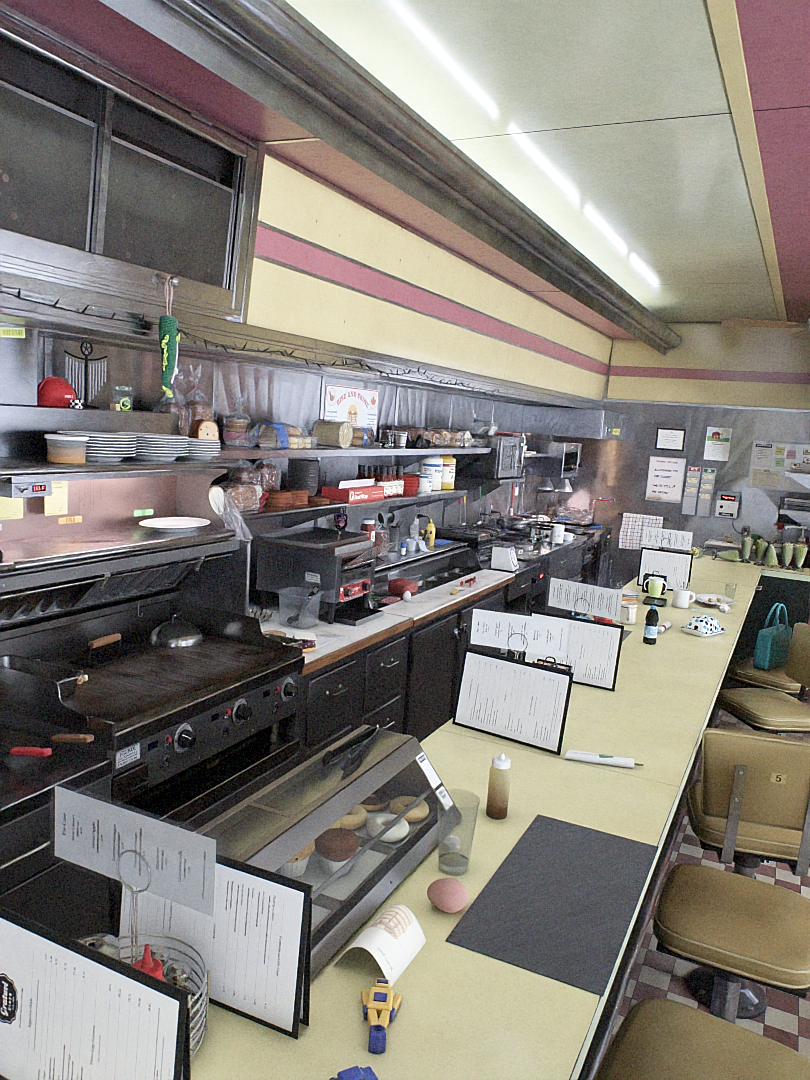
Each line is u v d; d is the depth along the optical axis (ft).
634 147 10.317
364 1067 3.797
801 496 24.730
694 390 25.628
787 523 24.960
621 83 8.459
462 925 4.911
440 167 9.172
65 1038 3.392
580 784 6.988
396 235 12.644
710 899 7.049
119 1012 3.253
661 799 6.812
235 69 6.436
